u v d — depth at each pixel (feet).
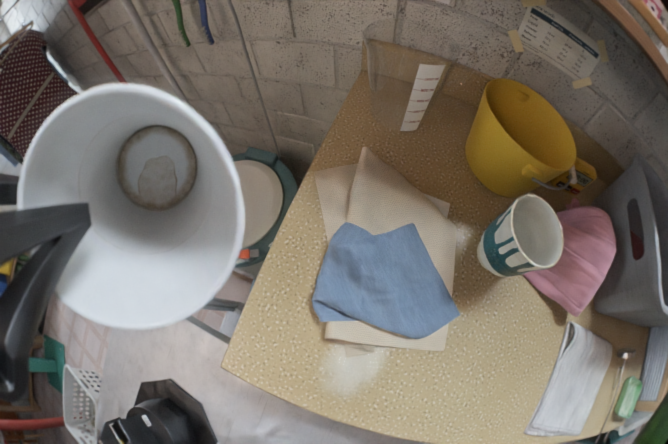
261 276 0.952
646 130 0.471
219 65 1.740
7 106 0.902
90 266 0.250
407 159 1.102
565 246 0.730
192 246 0.370
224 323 3.172
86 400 2.732
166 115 0.261
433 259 0.927
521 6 0.571
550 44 0.630
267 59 1.565
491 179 0.953
